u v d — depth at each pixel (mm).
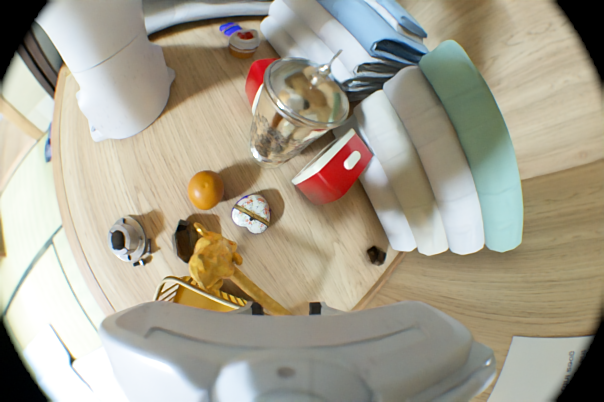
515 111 187
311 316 100
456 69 115
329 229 313
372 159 297
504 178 125
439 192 213
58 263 359
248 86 244
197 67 245
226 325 80
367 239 348
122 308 146
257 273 249
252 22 312
